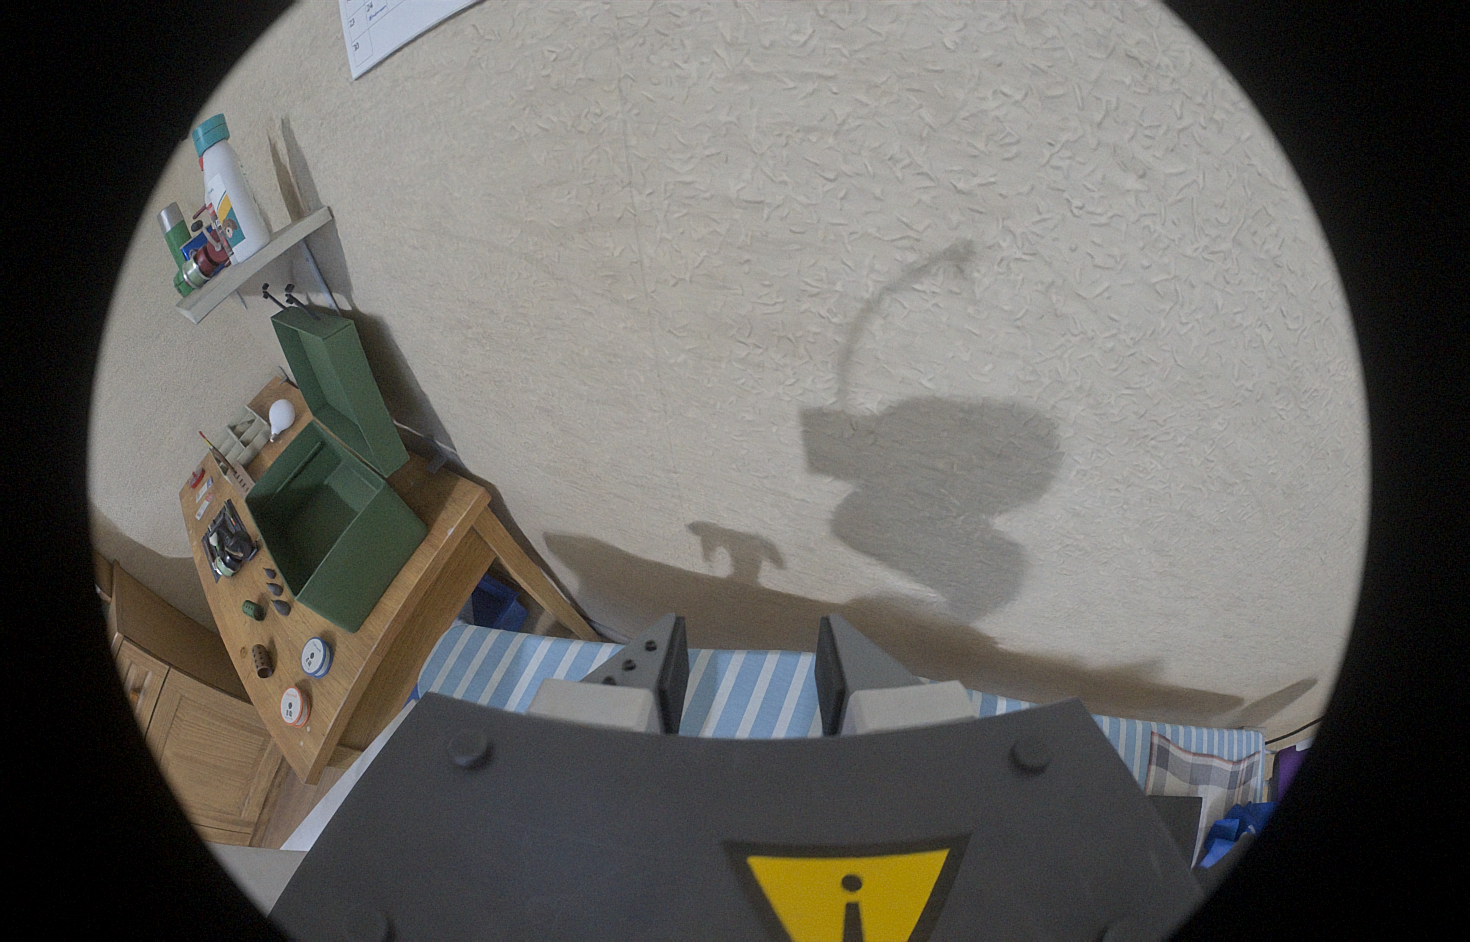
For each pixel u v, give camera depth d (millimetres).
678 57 133
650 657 84
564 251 243
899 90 118
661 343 277
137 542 442
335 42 118
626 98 155
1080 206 118
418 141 195
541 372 353
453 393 453
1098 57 67
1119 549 240
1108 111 82
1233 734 223
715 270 220
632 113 161
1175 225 96
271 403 812
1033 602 331
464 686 348
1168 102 61
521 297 289
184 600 632
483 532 648
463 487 604
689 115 155
